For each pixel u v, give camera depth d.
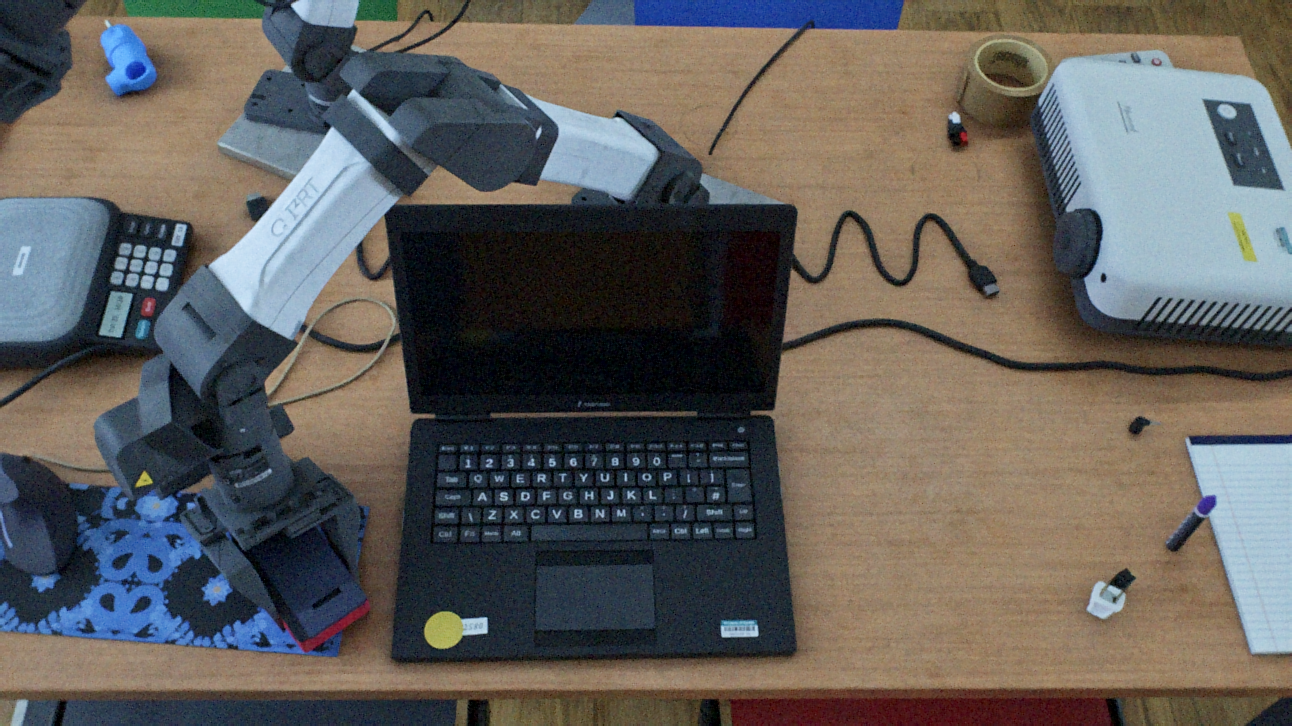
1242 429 1.186
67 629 1.035
